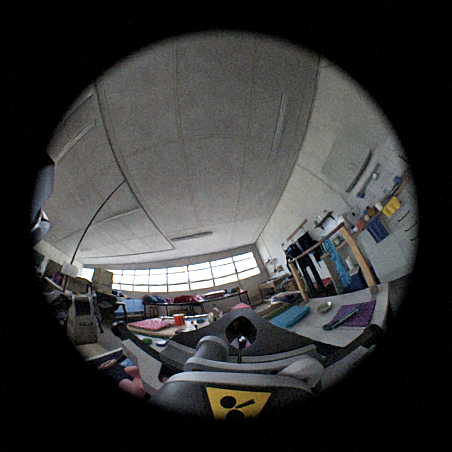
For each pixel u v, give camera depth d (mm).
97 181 839
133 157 988
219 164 1640
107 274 809
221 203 2444
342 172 705
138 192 1507
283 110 806
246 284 3925
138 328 309
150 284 3475
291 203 2370
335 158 728
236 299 3485
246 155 1580
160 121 758
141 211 1884
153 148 1044
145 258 3791
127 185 1257
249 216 3177
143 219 2084
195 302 1751
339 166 717
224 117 969
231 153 1510
